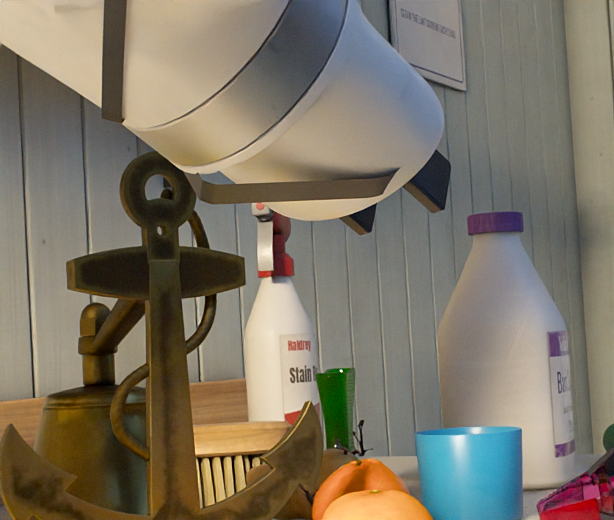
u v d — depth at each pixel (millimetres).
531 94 2464
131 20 350
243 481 1049
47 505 659
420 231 2004
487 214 1102
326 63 383
